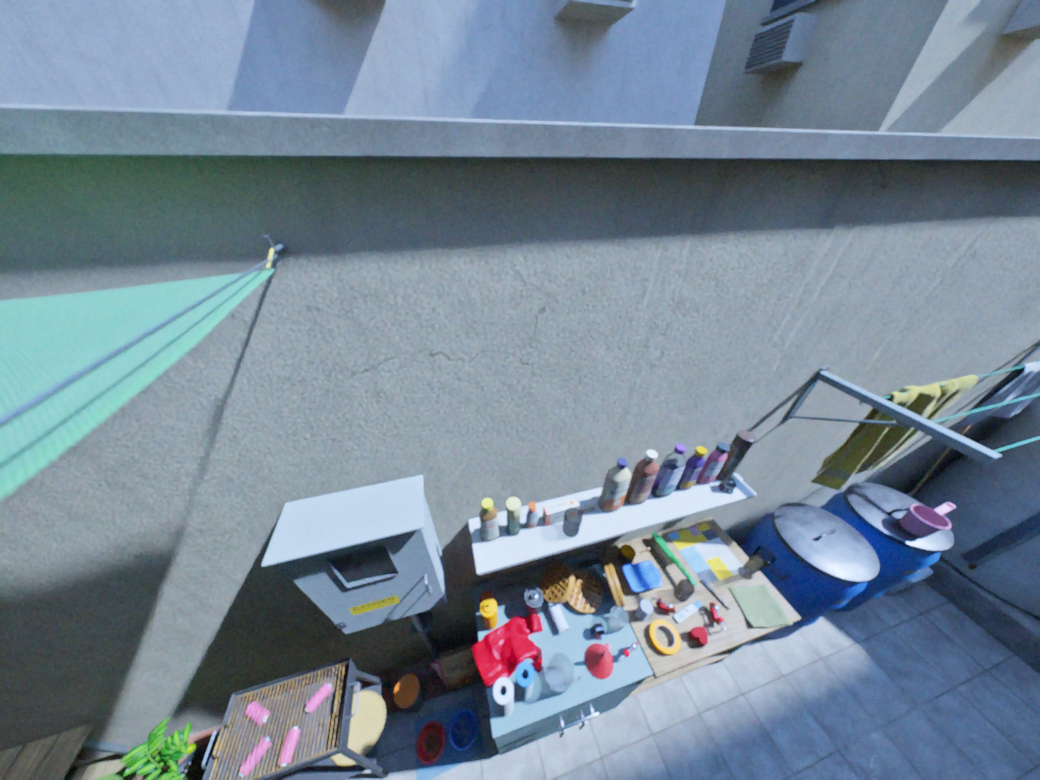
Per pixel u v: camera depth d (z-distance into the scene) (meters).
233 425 0.696
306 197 0.503
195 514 0.810
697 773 1.504
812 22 3.960
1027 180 0.903
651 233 0.694
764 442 1.418
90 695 1.165
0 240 0.442
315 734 1.146
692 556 1.561
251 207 0.492
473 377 0.791
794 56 4.125
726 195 0.688
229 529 0.870
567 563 1.537
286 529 0.804
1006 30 3.322
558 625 1.290
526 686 0.987
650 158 0.587
